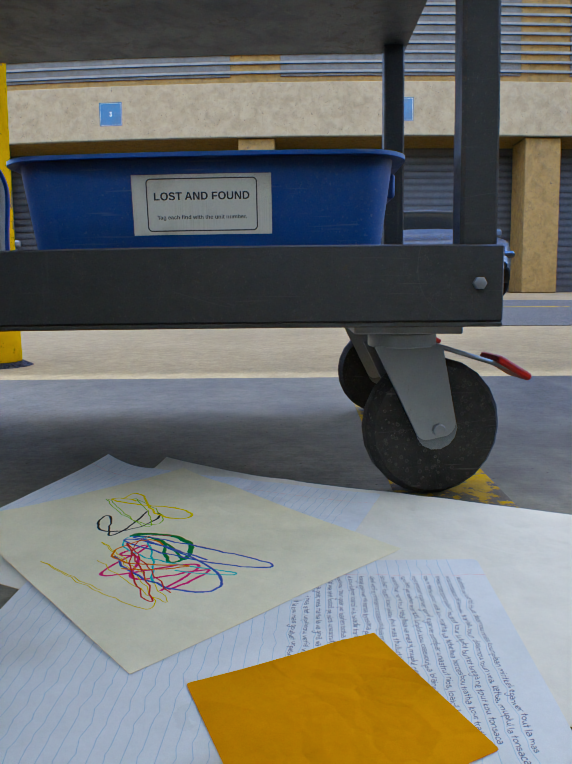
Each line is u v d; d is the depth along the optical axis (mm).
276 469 655
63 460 694
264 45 897
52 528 491
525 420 875
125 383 1253
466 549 447
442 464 562
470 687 290
